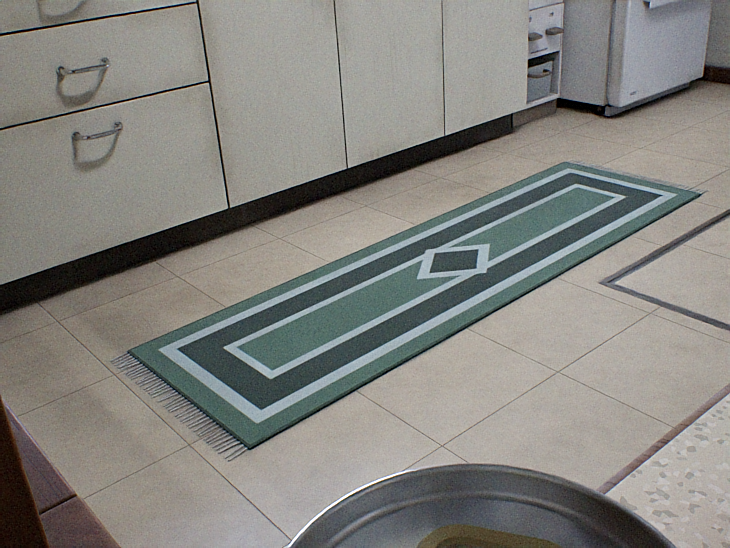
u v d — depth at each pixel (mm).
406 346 1714
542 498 100
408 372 1636
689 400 1488
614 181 2503
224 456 1435
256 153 2264
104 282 2118
